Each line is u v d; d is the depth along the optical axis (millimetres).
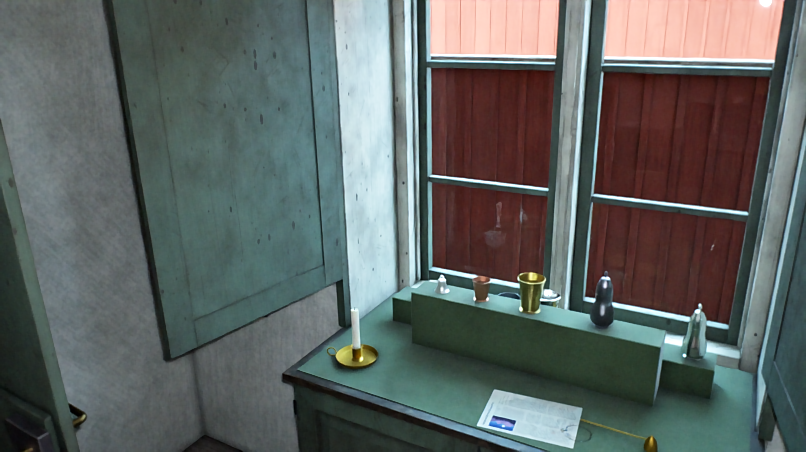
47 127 1909
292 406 2355
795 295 1196
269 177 1628
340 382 1730
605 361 1615
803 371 1105
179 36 1354
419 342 1909
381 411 1633
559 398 1635
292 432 2403
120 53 1258
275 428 2449
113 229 2169
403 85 2052
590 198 1923
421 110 2125
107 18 2032
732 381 1688
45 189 1932
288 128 1646
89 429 2197
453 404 1621
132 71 1285
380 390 1689
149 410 2426
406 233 2225
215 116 1465
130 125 1312
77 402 2139
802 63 1487
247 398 2481
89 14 1975
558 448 1448
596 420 1543
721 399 1611
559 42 1827
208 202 1496
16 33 1787
